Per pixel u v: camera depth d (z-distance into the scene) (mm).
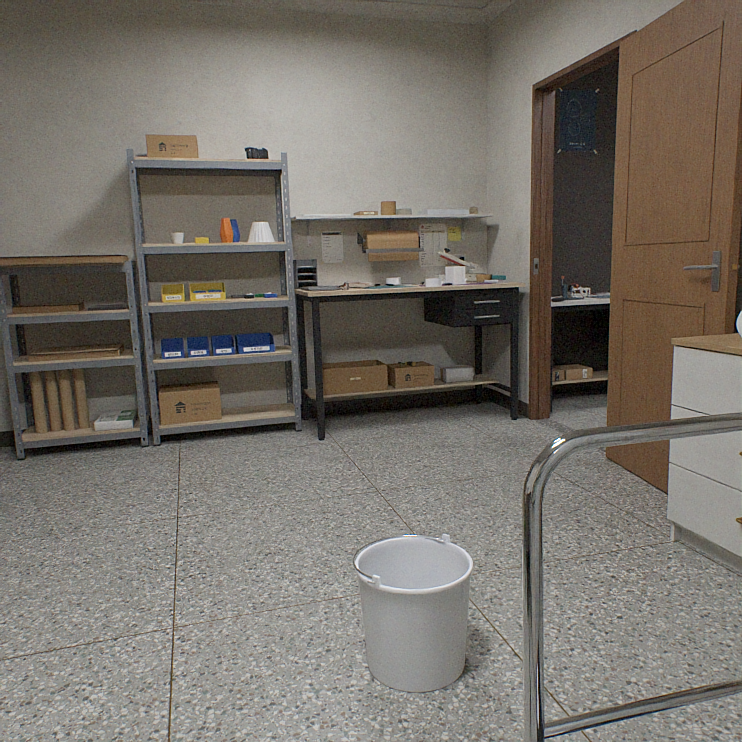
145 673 1763
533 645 799
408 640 1612
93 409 4180
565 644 1829
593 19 3406
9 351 3675
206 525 2735
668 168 2783
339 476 3298
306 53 4216
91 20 3863
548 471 772
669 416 2865
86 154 3956
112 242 4065
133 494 3140
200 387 4112
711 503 2241
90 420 4185
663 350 2882
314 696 1644
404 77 4411
